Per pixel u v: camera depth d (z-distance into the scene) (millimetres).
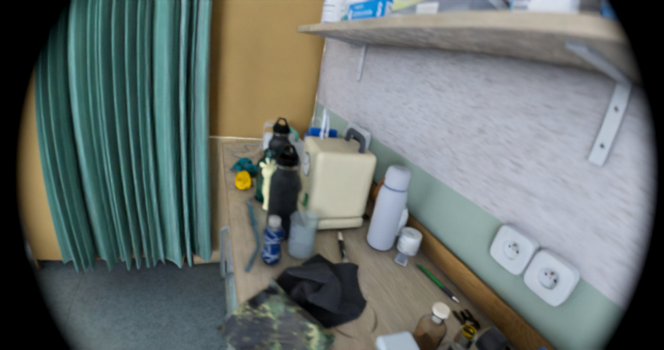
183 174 1254
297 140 1123
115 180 1168
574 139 430
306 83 1498
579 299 410
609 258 373
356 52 1138
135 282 1462
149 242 1410
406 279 646
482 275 597
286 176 633
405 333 316
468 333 448
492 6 443
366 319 522
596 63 299
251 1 1234
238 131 1467
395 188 667
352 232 786
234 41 1281
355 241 750
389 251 735
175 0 1008
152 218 1336
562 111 448
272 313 479
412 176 820
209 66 1177
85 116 1019
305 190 754
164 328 1259
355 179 723
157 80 1113
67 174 1087
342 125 1257
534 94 494
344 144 765
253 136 1509
